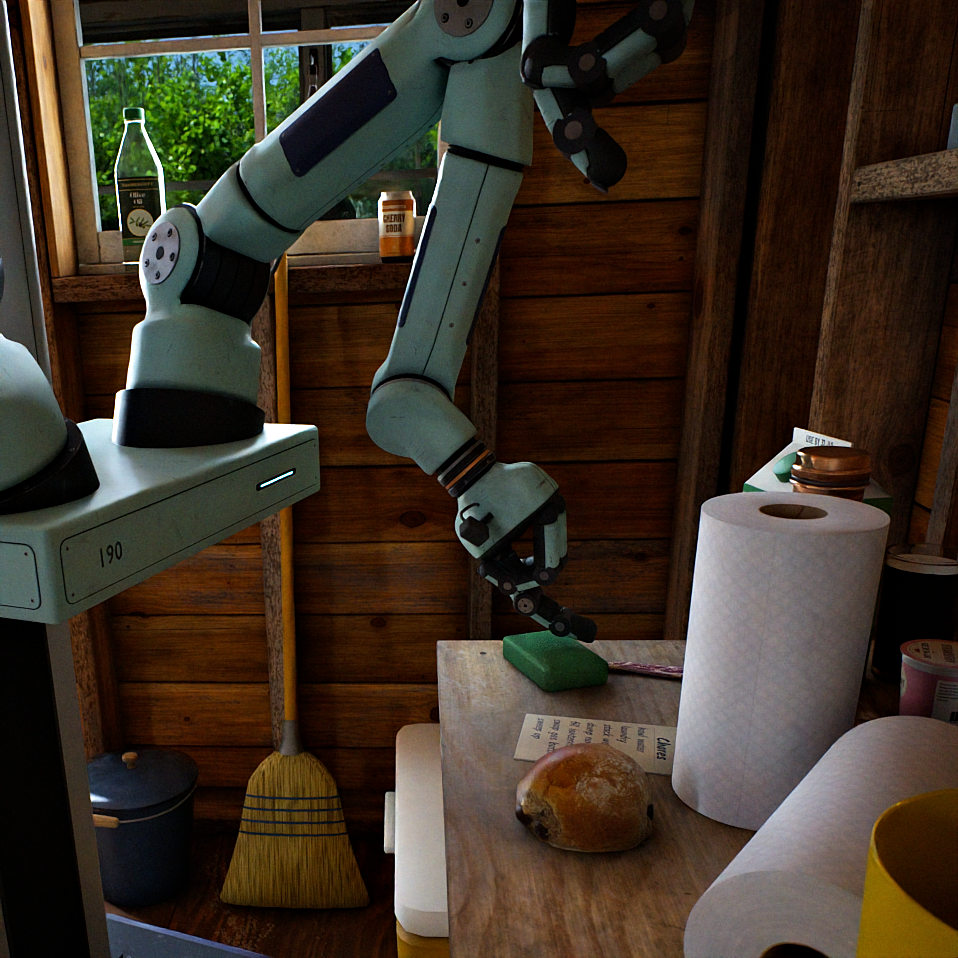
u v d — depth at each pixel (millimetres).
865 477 793
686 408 2006
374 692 2326
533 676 1049
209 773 2444
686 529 2008
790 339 1799
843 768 617
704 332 1878
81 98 1935
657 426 2061
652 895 702
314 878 2024
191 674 2359
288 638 1970
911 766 603
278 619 2129
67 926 1368
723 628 742
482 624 2086
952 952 318
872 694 993
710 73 1836
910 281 1427
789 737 741
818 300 1773
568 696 1018
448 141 934
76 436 896
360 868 2179
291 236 1102
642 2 547
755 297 1788
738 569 721
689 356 1983
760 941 532
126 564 882
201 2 4018
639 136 1887
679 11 542
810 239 1741
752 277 1803
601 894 706
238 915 2041
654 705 990
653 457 2083
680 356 2011
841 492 796
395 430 1047
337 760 2396
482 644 1161
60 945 1358
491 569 1069
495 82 901
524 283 1995
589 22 1833
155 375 1115
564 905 696
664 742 912
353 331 2060
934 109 1354
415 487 2155
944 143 1366
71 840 1353
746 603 723
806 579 698
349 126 981
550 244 1966
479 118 910
